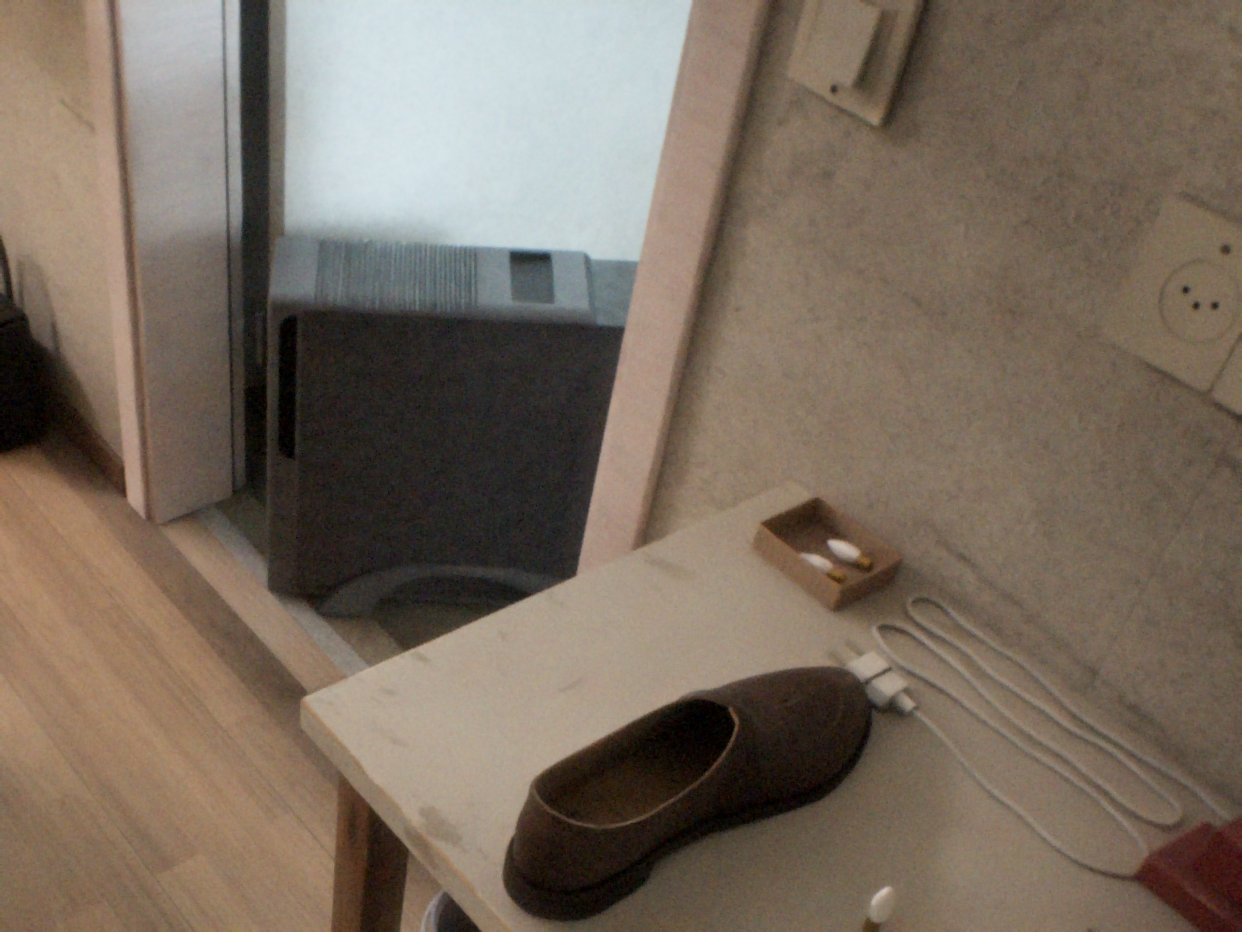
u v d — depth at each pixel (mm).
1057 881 965
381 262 1980
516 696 1053
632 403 1338
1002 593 1110
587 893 913
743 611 1116
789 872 962
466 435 2060
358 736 1024
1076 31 911
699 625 1105
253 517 2422
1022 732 1046
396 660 1072
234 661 2215
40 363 2541
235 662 2213
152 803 2038
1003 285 1012
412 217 2235
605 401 2014
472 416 2038
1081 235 956
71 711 2140
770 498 1200
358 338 1959
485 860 960
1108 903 955
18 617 2258
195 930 1908
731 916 939
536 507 2144
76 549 2359
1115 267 946
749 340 1213
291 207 2105
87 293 2261
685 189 1190
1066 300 981
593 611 1111
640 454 1356
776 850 973
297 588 2270
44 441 2527
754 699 989
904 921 941
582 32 2193
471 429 2053
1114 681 1063
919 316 1074
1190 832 965
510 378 1993
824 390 1170
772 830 984
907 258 1064
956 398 1076
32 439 2511
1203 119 873
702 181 1172
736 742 934
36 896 1934
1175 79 877
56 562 2338
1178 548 985
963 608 1125
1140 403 967
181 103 1958
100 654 2214
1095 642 1063
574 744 1026
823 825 988
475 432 2056
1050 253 977
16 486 2450
